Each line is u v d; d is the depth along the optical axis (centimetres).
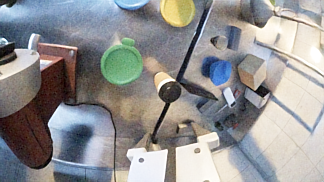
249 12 29.9
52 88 20.0
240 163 55.7
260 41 47.5
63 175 21.6
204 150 8.9
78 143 34.3
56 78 21.4
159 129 52.2
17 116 6.5
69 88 27.9
